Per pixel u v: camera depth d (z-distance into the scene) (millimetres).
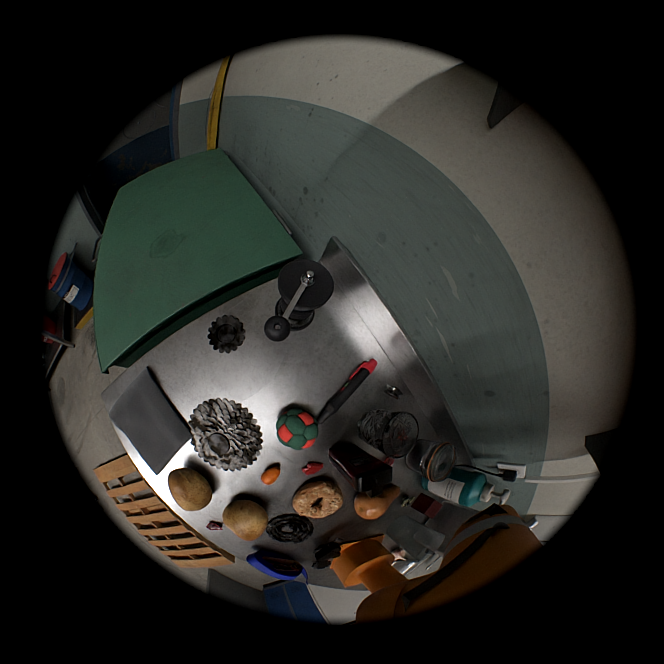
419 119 82
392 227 215
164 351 195
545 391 121
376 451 291
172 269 215
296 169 264
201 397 206
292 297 188
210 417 191
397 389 319
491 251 133
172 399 181
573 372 77
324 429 270
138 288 174
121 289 151
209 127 319
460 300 196
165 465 128
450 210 143
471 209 124
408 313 281
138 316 168
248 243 293
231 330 257
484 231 127
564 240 53
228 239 278
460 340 224
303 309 198
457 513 218
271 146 257
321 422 255
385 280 282
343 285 353
